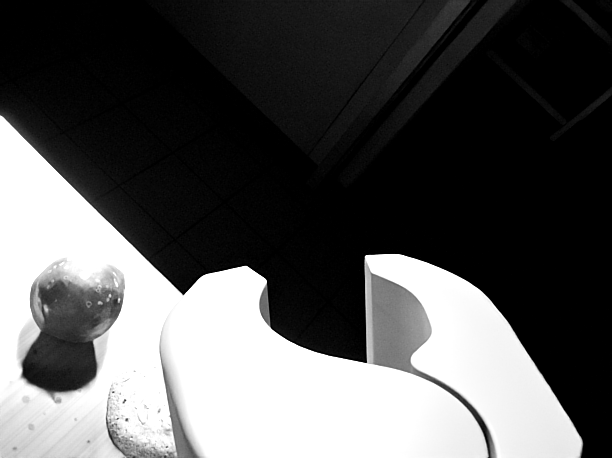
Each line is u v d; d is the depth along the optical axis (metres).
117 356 0.352
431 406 0.101
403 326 0.153
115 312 0.326
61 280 0.310
